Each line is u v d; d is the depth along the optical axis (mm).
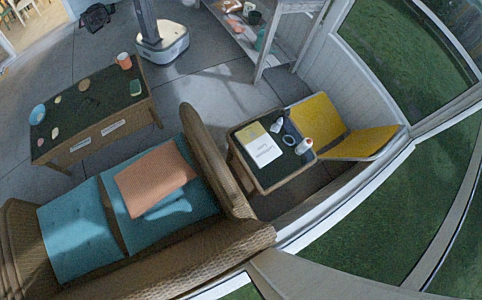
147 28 1306
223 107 1660
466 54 551
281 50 1702
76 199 901
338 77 1488
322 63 1567
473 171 261
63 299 524
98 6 1592
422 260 201
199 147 875
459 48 573
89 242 846
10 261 476
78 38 1755
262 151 965
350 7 1054
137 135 1473
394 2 4036
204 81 1725
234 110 1664
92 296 472
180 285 431
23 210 736
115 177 907
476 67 527
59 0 2065
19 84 1431
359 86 1338
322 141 1488
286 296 291
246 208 788
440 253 182
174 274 450
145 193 875
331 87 1611
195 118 881
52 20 1854
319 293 247
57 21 1850
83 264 789
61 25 1816
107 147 1402
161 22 1600
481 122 383
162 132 1512
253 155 952
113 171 1008
